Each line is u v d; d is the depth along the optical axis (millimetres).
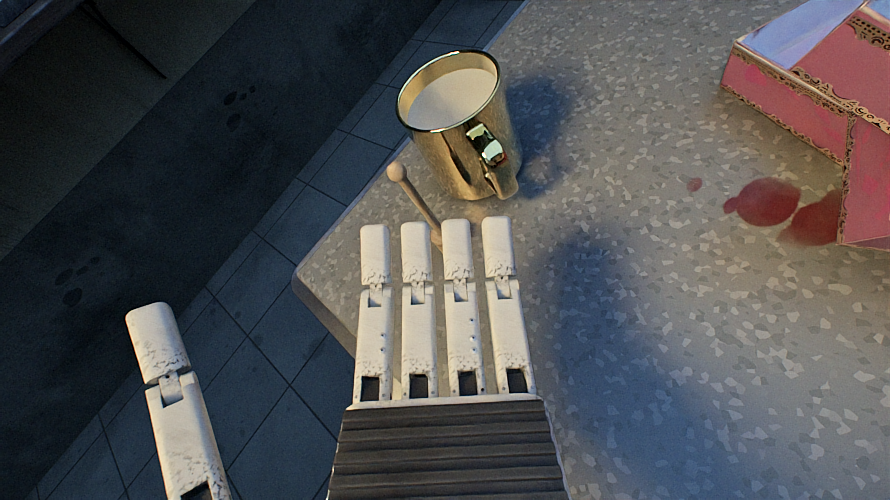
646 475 199
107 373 1425
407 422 130
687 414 204
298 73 1508
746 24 303
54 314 1234
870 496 168
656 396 213
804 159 241
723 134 269
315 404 1117
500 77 252
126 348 1439
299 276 365
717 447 194
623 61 334
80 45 1042
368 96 1756
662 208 261
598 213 277
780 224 229
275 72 1441
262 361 1268
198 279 1538
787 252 221
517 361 153
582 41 364
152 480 1214
